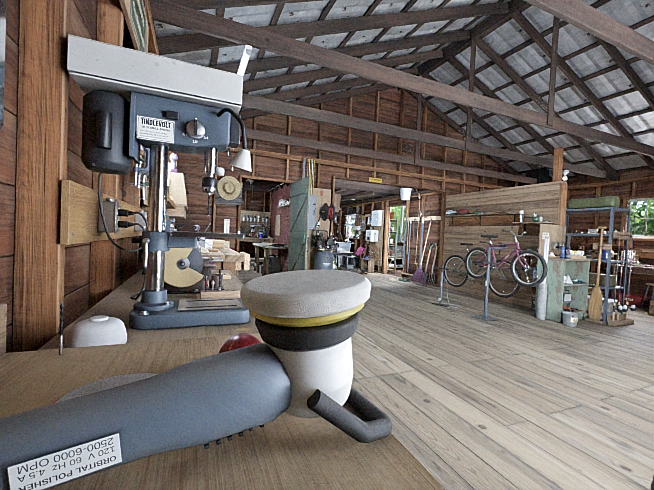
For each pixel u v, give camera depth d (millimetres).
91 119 803
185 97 866
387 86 6408
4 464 203
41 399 377
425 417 1903
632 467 1549
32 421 221
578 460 1582
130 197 1880
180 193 2997
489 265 4445
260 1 2446
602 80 4864
